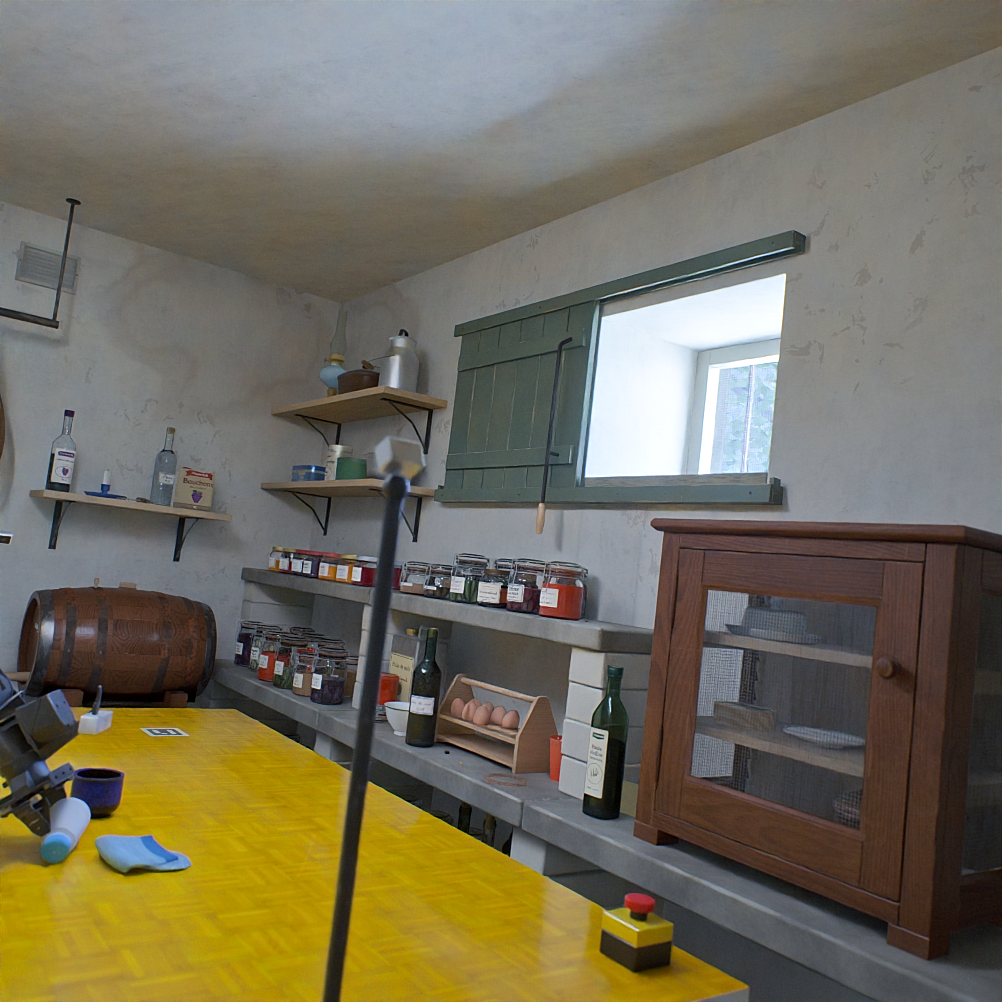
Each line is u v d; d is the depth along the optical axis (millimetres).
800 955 1313
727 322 2420
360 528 3479
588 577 2398
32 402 3204
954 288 1698
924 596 1305
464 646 2809
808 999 1727
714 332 2524
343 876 864
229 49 2013
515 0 1726
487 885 1426
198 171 2697
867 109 1910
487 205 2699
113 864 1302
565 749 1977
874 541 1380
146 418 3434
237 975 1030
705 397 2688
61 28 2008
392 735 2400
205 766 1972
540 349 2628
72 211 3058
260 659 3138
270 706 2928
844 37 1721
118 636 2981
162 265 3470
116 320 3371
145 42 2025
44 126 2514
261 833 1553
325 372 3511
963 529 1256
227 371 3619
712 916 1445
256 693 3034
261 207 2924
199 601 3551
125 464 3389
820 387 1904
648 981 1142
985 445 1610
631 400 2575
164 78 2174
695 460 2683
